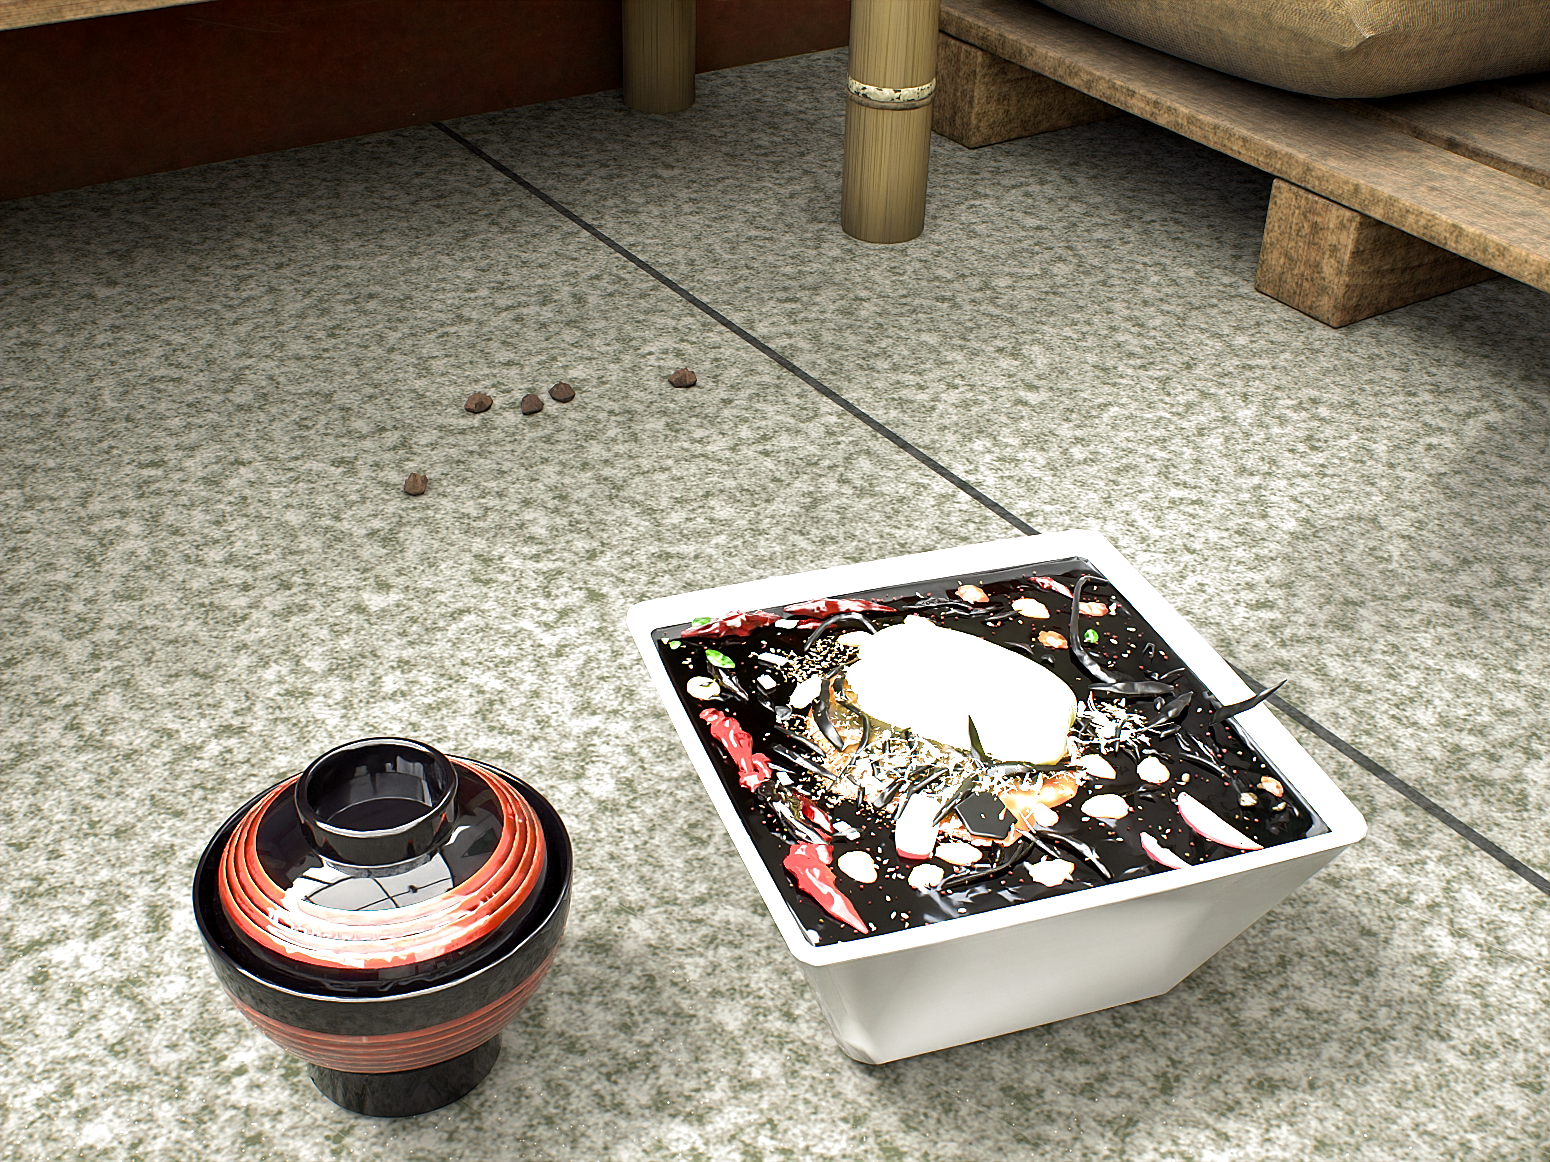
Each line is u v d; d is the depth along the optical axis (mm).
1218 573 936
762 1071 658
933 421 1060
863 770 648
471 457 1011
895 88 1209
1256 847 625
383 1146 626
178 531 941
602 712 827
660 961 701
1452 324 1187
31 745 796
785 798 631
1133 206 1336
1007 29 1356
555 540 944
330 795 610
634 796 780
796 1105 646
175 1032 665
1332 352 1148
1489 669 874
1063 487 1003
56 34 1253
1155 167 1401
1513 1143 641
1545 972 710
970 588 748
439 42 1408
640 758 801
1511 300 1220
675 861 748
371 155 1375
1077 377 1111
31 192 1292
